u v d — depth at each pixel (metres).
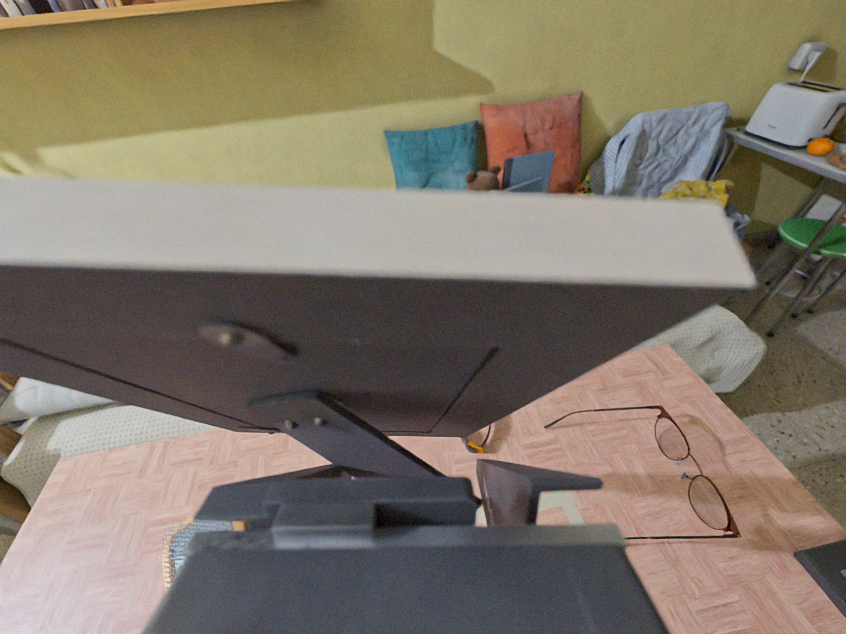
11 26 0.780
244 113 1.173
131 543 0.387
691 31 1.253
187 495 0.421
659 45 1.265
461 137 1.271
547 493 0.395
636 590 0.067
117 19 0.968
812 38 1.347
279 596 0.069
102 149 1.169
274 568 0.074
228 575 0.073
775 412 1.352
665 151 1.433
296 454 0.448
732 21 1.255
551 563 0.072
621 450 0.424
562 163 1.315
